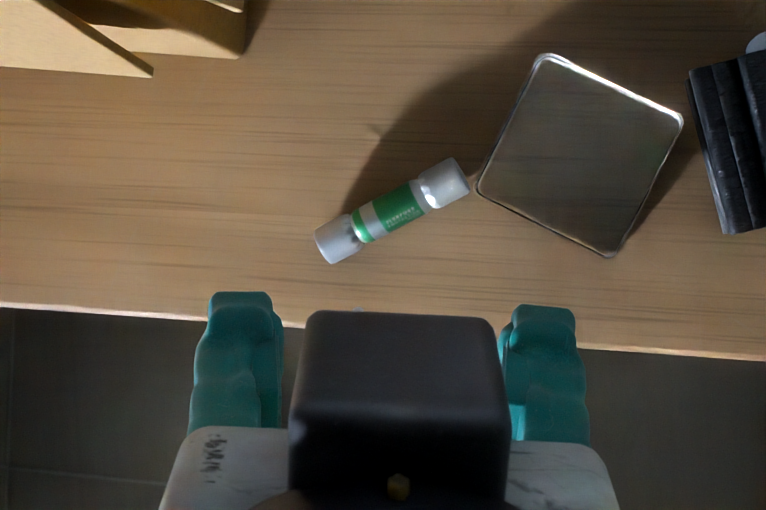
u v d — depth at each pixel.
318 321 0.180
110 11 0.302
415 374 0.164
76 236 0.397
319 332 0.176
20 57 0.320
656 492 1.132
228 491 0.170
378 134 0.372
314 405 0.155
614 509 0.172
